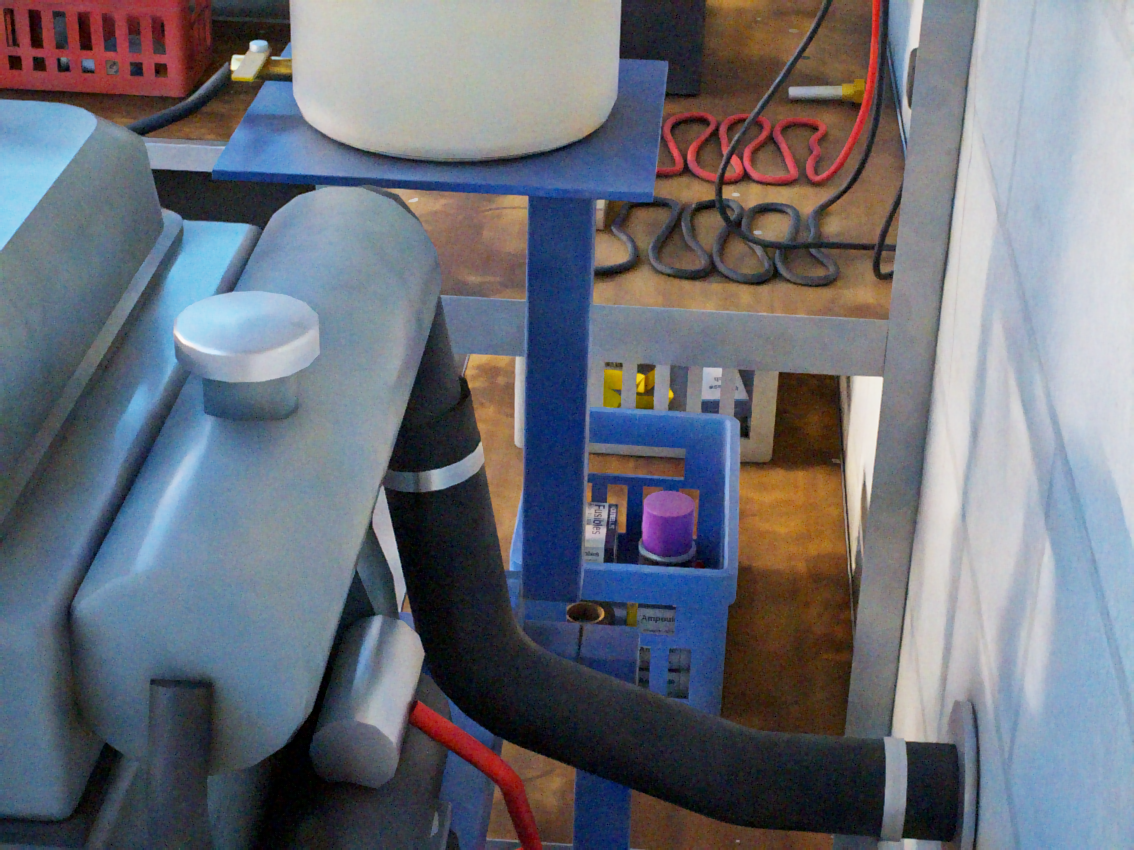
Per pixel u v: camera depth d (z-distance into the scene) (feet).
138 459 2.642
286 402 2.607
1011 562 3.718
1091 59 3.225
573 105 3.705
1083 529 3.067
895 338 5.062
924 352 5.074
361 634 3.526
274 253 3.064
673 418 6.915
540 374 4.405
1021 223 3.833
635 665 4.731
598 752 4.022
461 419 3.702
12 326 2.564
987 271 4.247
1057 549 3.269
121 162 3.023
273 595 2.330
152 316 2.985
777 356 5.116
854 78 6.584
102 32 10.139
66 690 2.357
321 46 3.661
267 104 3.926
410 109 3.619
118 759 2.545
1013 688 3.614
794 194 5.740
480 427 7.977
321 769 3.361
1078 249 3.241
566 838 5.899
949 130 4.809
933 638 4.783
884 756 4.065
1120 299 2.897
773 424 7.726
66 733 2.374
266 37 11.102
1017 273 3.846
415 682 3.509
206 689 2.345
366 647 3.486
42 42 10.619
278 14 11.481
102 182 2.946
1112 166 3.009
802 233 5.507
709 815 4.089
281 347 2.531
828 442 7.942
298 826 3.285
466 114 3.617
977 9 4.657
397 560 7.881
